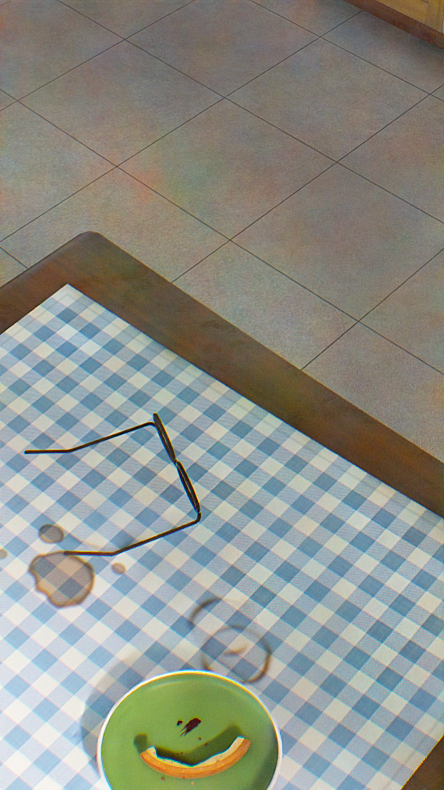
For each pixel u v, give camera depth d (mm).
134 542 1301
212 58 3227
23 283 1566
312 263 2713
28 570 1259
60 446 1384
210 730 1138
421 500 1378
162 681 1164
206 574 1280
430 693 1200
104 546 1292
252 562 1297
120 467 1372
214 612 1247
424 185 2932
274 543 1318
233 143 2986
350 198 2878
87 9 3343
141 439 1404
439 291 2683
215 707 1157
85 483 1351
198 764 1099
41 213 2750
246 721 1149
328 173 2935
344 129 3060
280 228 2785
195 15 3363
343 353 2530
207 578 1277
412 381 2491
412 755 1147
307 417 1452
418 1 3210
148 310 1554
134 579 1266
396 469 1407
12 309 1532
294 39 3318
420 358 2538
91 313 1540
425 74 3251
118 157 2912
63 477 1353
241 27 3339
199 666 1198
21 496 1328
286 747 1142
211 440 1413
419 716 1179
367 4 3425
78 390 1448
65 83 3100
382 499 1374
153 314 1550
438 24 3202
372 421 1456
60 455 1375
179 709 1152
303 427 1441
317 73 3217
